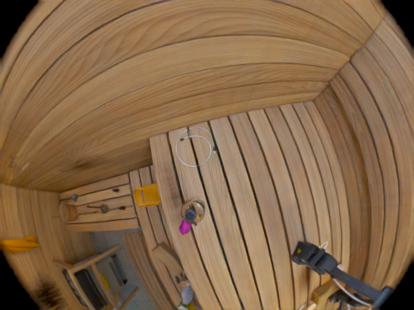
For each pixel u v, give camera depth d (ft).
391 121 0.578
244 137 1.904
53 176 1.719
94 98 0.850
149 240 2.818
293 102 2.067
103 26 0.381
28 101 0.349
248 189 1.728
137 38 0.573
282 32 0.721
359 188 1.361
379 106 0.727
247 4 0.493
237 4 0.494
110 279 2.699
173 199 1.693
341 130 1.650
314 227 1.556
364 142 1.144
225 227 1.608
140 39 0.589
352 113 1.258
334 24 0.497
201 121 1.950
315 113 2.041
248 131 1.927
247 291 1.328
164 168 1.791
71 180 2.371
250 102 1.780
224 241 1.559
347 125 1.482
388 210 0.628
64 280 1.261
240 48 0.878
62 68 0.427
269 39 0.800
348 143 1.540
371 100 0.837
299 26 0.635
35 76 0.275
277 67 1.159
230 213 1.653
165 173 1.775
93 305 1.210
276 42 0.831
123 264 3.733
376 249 0.633
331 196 1.666
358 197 1.376
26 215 1.084
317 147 1.875
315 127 1.988
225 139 1.895
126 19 0.416
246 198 1.699
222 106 1.710
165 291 3.485
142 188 2.803
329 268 0.823
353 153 1.460
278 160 1.822
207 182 1.752
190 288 2.441
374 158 0.981
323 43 0.774
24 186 1.239
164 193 1.710
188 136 1.882
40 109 0.519
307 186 1.723
